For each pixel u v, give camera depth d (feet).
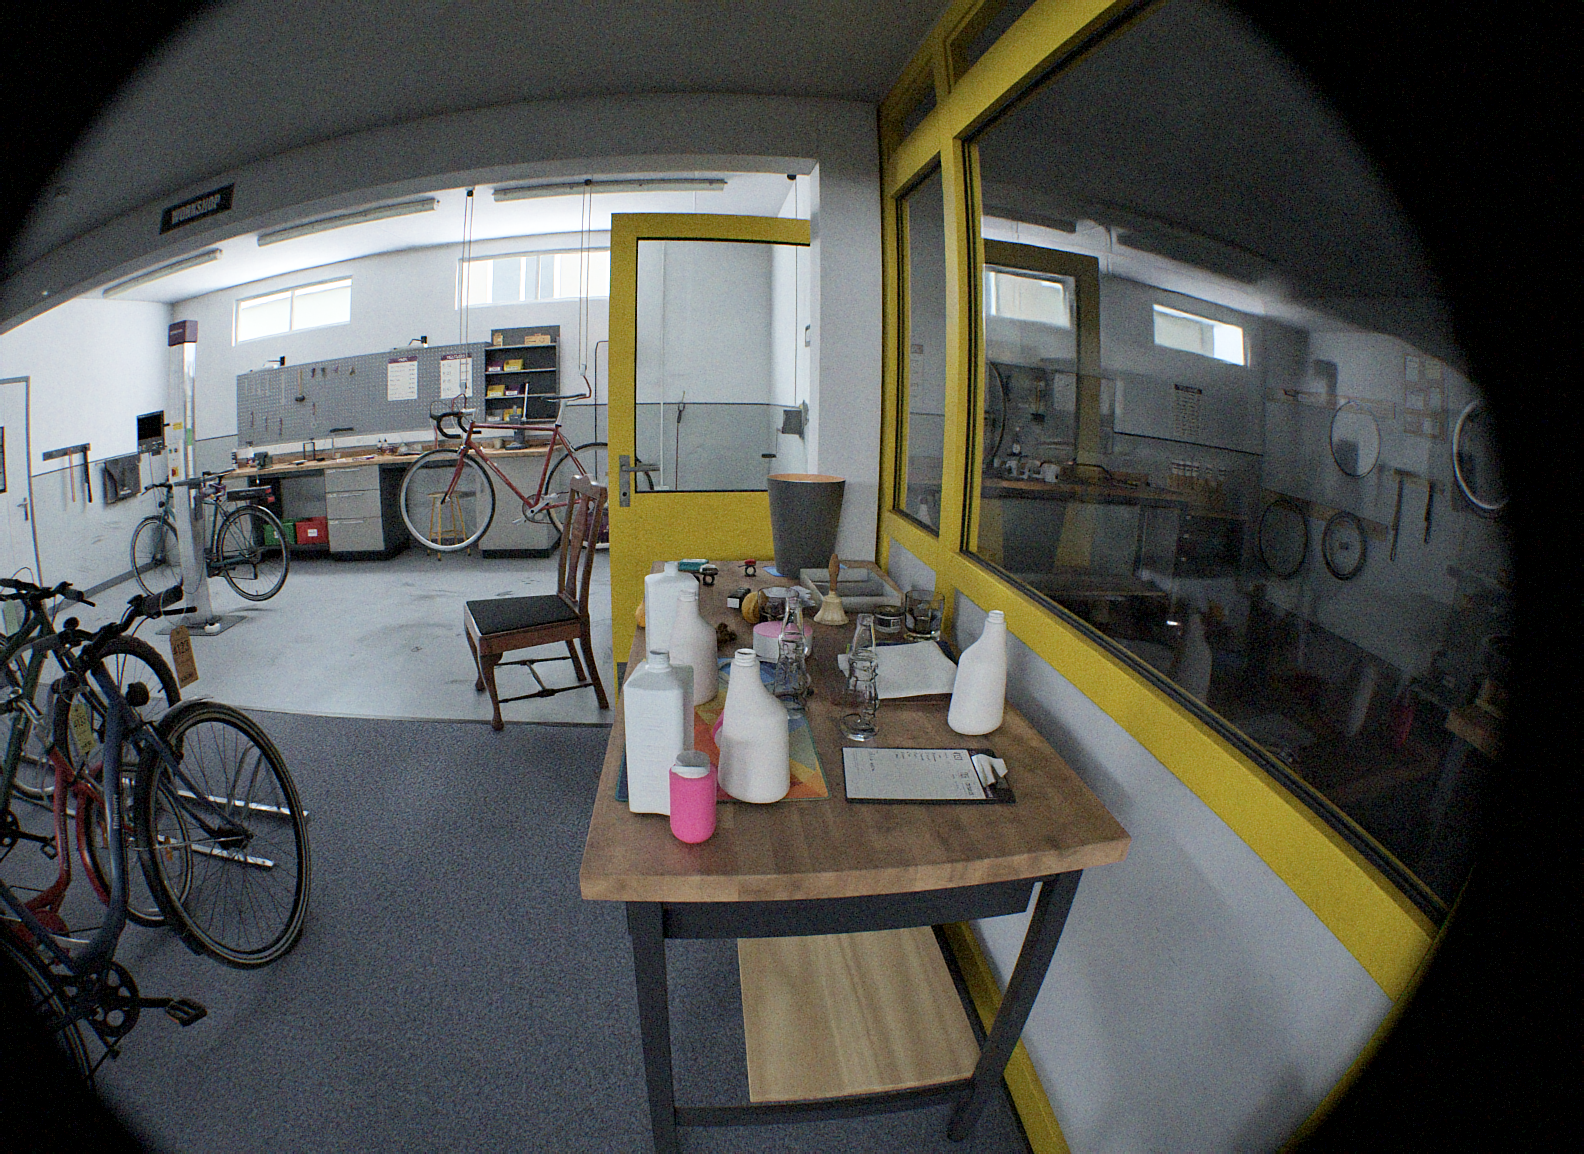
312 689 10.532
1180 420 14.994
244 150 6.218
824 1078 3.510
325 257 17.626
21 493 12.112
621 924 5.908
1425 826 3.037
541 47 5.413
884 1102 3.340
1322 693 10.021
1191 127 5.993
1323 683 10.469
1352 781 6.991
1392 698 9.391
